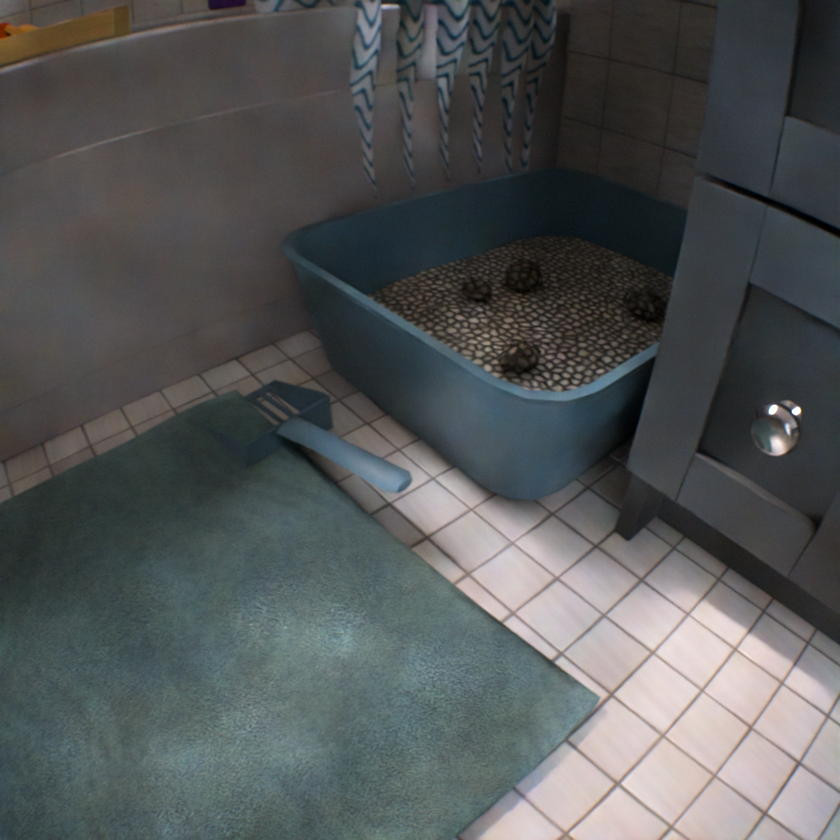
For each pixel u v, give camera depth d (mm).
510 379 638
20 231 497
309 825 324
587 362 666
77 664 407
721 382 388
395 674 421
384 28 645
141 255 601
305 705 401
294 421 597
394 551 511
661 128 796
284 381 719
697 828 323
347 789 347
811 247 297
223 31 531
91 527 517
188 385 710
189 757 360
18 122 447
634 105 812
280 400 692
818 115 267
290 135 646
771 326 345
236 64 564
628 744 382
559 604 485
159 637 437
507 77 791
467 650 436
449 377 523
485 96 796
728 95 297
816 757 350
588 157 916
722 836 314
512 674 420
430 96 739
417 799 343
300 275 659
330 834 320
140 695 394
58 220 520
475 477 585
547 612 479
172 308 656
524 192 898
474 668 424
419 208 787
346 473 603
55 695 381
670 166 812
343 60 640
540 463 525
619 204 877
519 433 495
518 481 549
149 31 487
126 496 549
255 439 578
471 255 873
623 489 589
